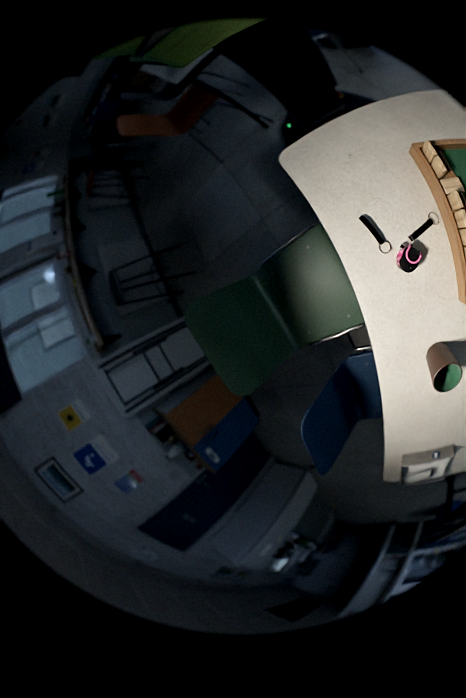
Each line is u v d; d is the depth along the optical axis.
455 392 0.200
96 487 0.796
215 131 0.862
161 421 1.358
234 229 1.221
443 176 0.088
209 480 1.601
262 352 0.698
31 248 0.809
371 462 1.244
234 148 0.887
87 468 0.836
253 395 1.905
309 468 1.922
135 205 1.867
